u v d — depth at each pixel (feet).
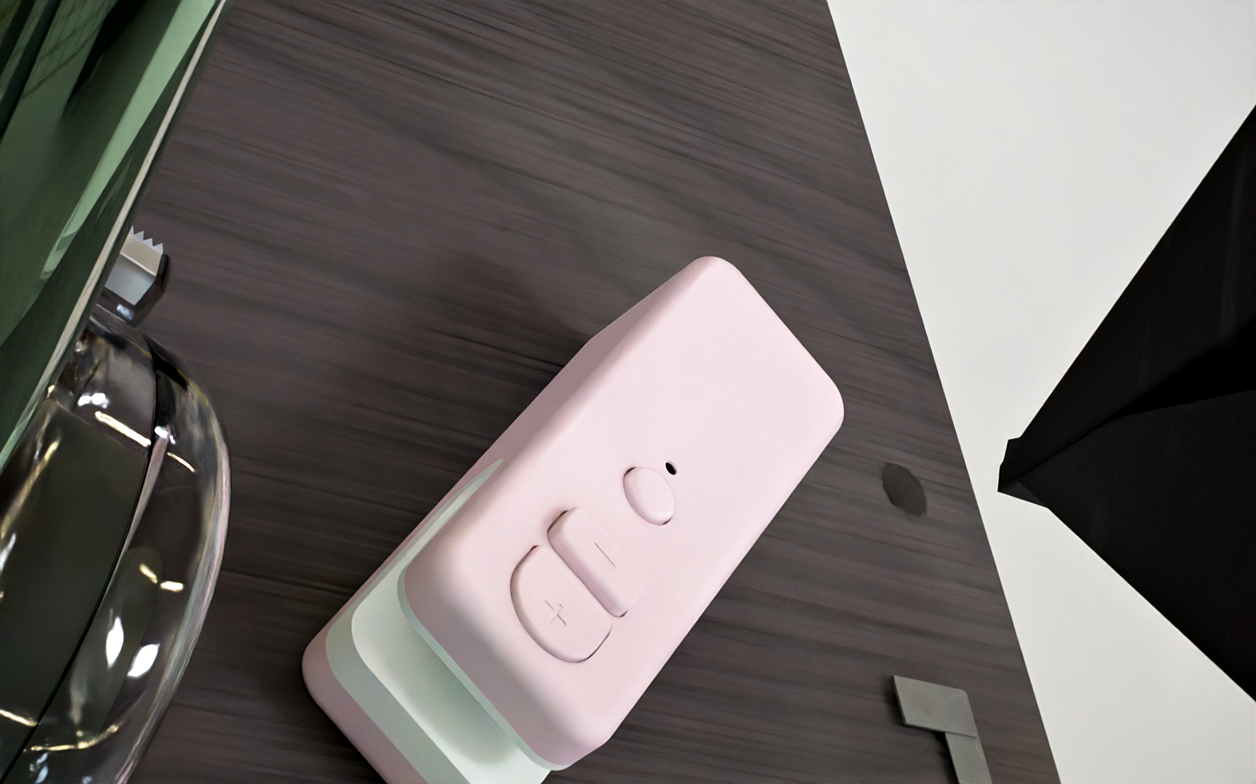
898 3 3.577
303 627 1.365
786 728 1.554
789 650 1.587
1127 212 3.697
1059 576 3.211
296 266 1.479
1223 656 0.471
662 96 1.758
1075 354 3.454
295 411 1.429
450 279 1.552
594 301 1.622
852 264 1.804
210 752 1.294
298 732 1.332
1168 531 0.506
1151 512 0.515
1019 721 1.691
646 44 1.773
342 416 1.449
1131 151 3.780
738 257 1.730
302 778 1.321
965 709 1.652
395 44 1.616
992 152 3.552
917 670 1.651
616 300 1.635
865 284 1.803
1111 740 3.127
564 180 1.656
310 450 1.423
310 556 1.390
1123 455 0.535
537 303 1.589
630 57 1.756
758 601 1.589
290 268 1.476
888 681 1.630
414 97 1.605
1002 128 3.595
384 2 1.628
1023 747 1.681
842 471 1.695
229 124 1.498
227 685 1.318
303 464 1.416
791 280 1.754
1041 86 3.708
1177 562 0.499
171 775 1.274
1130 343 0.542
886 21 3.538
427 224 1.561
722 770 1.506
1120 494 0.531
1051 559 3.217
